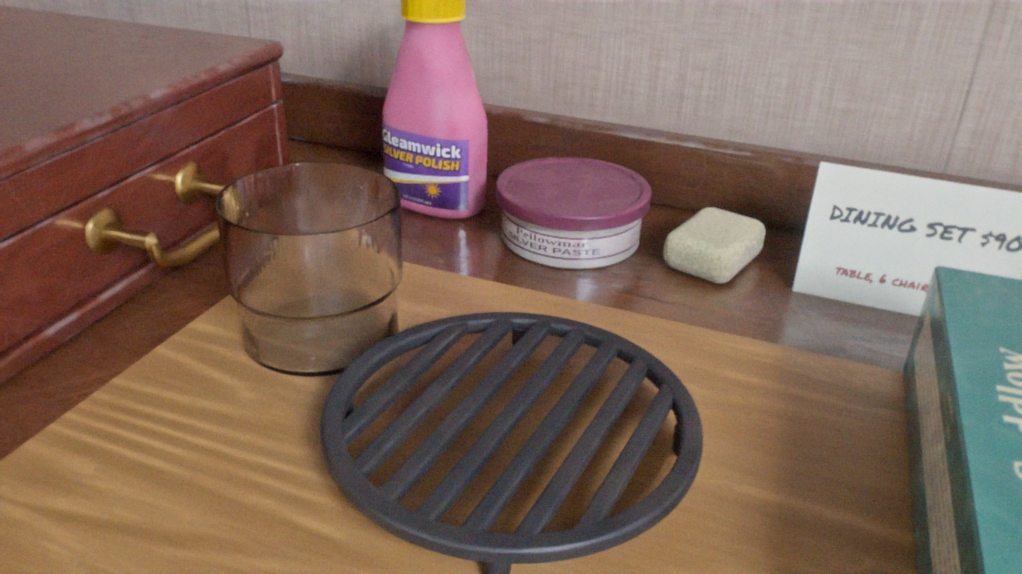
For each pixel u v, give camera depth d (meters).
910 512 0.347
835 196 0.492
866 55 0.547
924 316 0.404
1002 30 0.514
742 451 0.376
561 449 0.374
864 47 0.545
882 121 0.561
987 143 0.544
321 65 0.697
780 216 0.575
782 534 0.335
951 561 0.274
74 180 0.426
